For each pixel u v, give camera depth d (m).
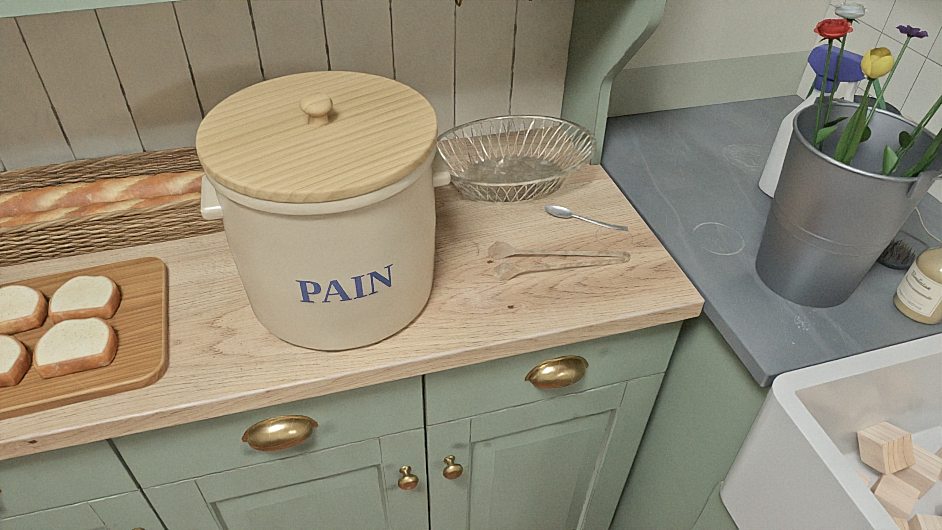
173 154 1.062
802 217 0.844
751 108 1.361
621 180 1.149
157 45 0.976
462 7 1.071
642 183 1.143
